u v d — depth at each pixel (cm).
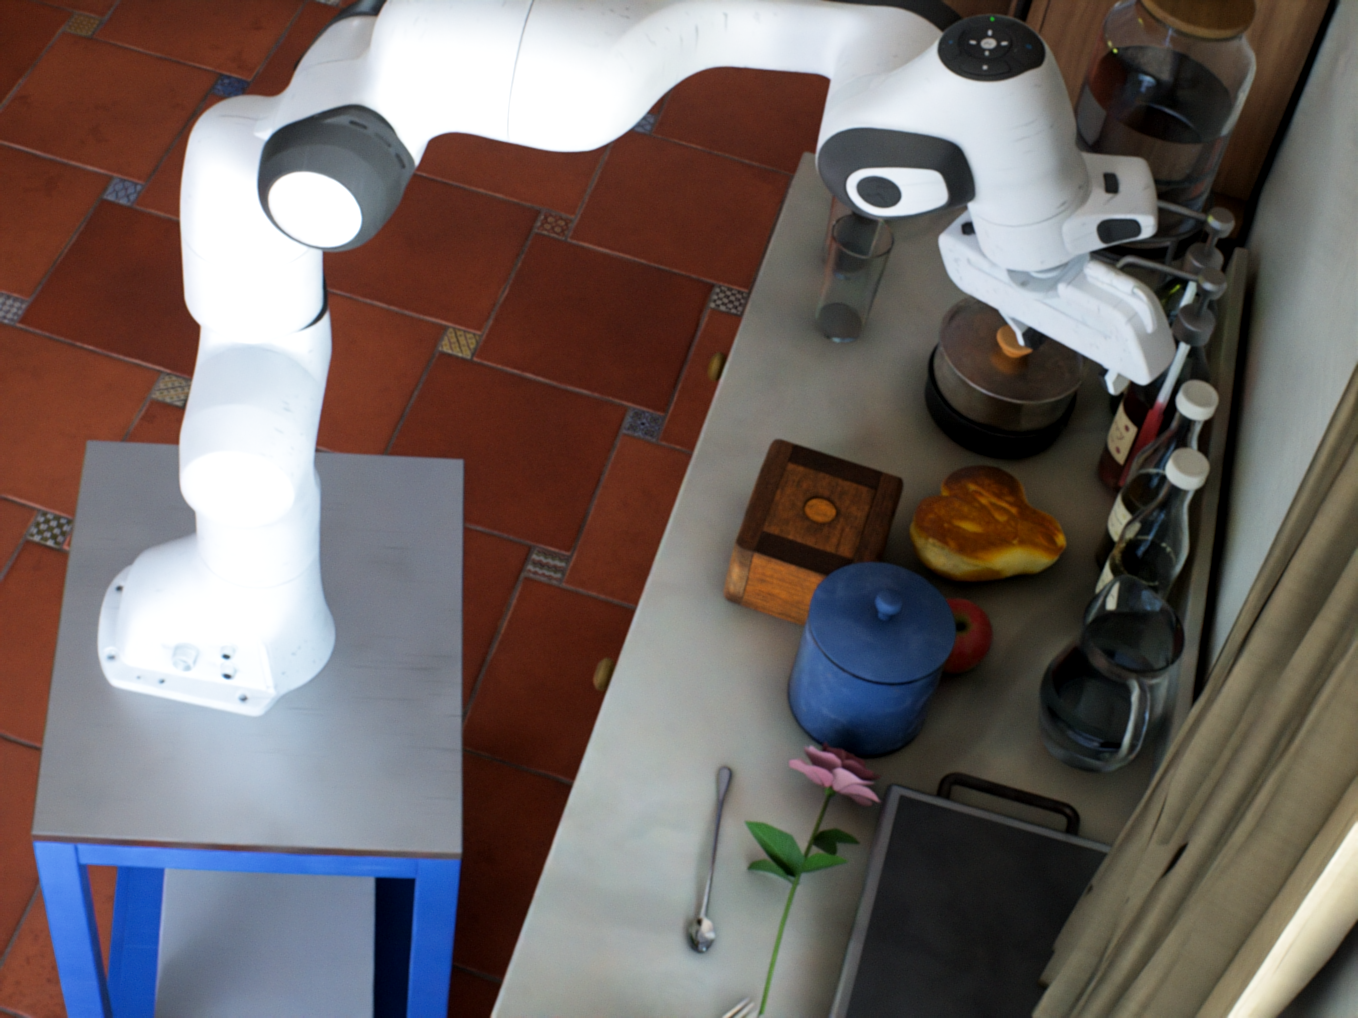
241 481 173.5
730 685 204.2
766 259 243.9
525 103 151.1
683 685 203.2
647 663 204.2
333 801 196.8
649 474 334.6
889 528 210.5
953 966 184.0
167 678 201.0
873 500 213.9
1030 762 204.4
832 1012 179.4
